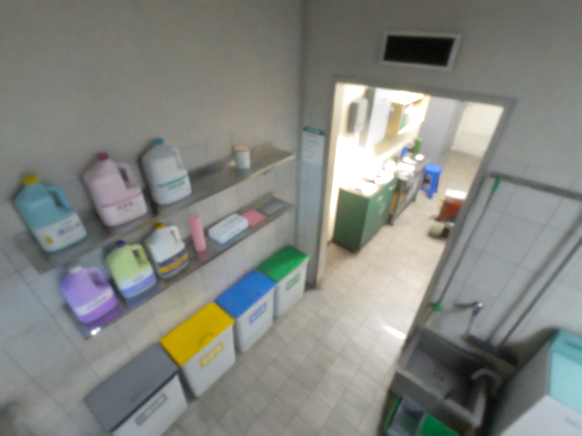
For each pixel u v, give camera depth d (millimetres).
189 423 2052
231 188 1968
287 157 1934
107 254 1463
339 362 2442
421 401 2073
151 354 1884
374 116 3054
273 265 2591
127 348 1796
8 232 1119
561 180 1418
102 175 1143
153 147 1323
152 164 1286
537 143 1414
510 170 1533
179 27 1317
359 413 2127
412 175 3752
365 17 1651
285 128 2169
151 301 1802
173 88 1402
